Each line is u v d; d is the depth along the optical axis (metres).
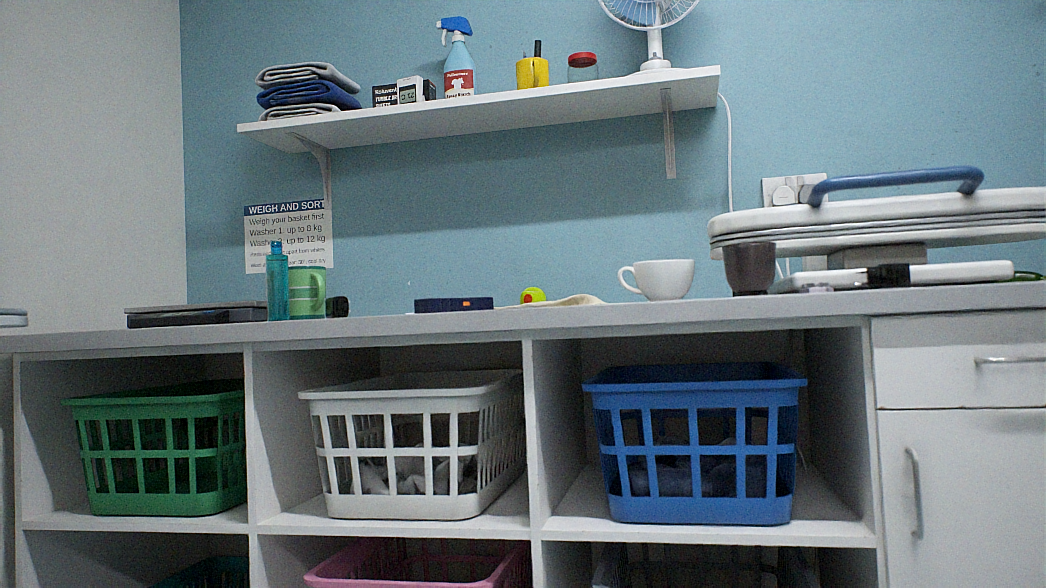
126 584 1.744
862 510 1.199
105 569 1.685
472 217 1.916
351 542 1.730
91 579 1.646
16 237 1.581
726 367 1.666
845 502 1.327
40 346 1.441
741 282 1.184
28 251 1.608
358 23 2.011
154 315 1.603
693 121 1.793
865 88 1.705
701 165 1.785
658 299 1.240
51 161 1.680
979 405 1.075
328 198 2.012
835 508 1.290
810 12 1.739
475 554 1.866
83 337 1.418
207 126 2.111
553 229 1.865
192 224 2.111
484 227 1.908
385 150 1.980
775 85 1.751
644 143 1.819
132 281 1.903
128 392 1.666
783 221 1.252
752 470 1.230
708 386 1.184
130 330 1.394
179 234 2.090
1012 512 1.060
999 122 1.638
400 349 1.932
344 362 1.745
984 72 1.648
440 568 1.886
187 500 1.437
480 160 1.916
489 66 1.919
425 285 1.940
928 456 1.088
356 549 1.552
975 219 1.184
